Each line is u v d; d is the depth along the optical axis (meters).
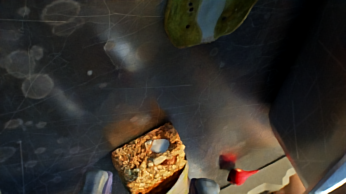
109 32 0.116
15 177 0.152
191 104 0.179
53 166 0.160
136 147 0.174
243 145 0.266
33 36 0.102
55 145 0.149
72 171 0.172
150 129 0.178
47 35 0.105
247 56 0.171
